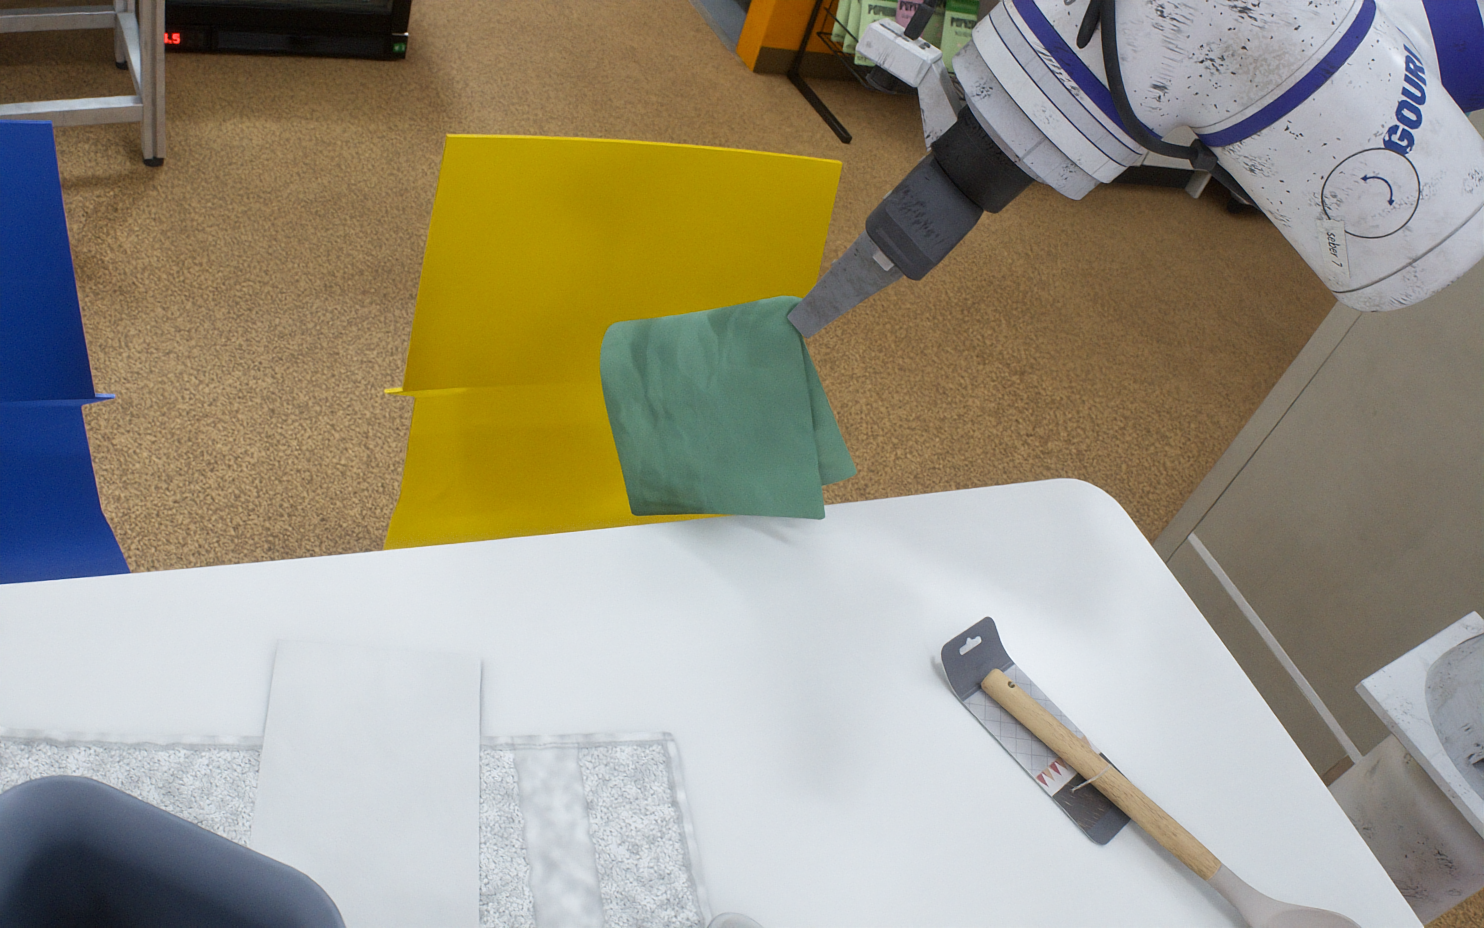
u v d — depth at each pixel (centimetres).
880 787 59.5
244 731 52.1
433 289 87.6
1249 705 71.4
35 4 239.7
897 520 75.7
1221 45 44.5
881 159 288.9
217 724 51.9
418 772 52.5
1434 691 85.0
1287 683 171.0
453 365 92.6
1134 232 301.1
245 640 55.8
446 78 259.9
